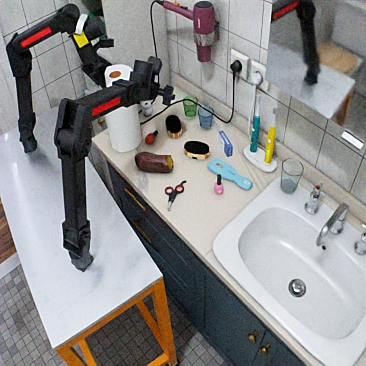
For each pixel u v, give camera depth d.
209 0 1.202
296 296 1.072
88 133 0.835
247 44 1.168
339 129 1.024
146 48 1.468
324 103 0.850
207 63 1.391
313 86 0.853
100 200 1.192
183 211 1.165
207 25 1.162
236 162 1.295
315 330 0.992
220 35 1.251
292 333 0.868
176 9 1.197
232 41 1.218
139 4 1.324
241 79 1.280
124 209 1.688
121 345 1.727
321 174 1.162
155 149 1.361
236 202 1.177
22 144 1.352
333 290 1.068
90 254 1.045
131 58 1.439
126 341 1.741
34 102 1.620
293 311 1.041
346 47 0.721
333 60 0.767
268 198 1.159
